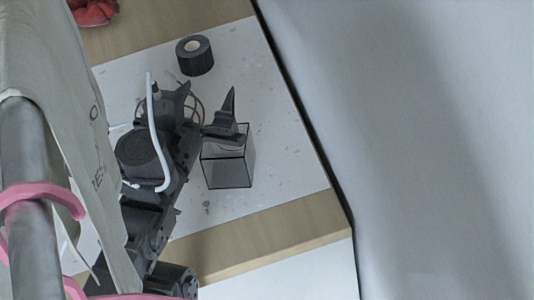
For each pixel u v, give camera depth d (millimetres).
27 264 343
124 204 1040
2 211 1333
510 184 623
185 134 1075
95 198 508
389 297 1292
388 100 892
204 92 1516
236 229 1335
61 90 488
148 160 976
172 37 1614
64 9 611
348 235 1348
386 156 991
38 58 443
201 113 1485
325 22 1077
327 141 1377
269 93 1510
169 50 1589
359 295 1610
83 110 566
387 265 1219
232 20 1638
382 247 1210
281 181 1390
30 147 387
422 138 813
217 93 1514
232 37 1605
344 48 1017
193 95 1500
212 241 1322
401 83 819
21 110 400
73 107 510
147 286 1104
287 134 1450
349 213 1399
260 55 1572
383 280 1294
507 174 622
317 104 1354
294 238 1324
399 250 1100
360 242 1387
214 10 1660
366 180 1160
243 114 1481
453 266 861
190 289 1137
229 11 1656
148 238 999
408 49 757
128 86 1533
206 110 1489
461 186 743
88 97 599
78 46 637
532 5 481
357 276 1551
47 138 578
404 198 973
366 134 1059
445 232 848
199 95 1512
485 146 647
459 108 676
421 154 837
